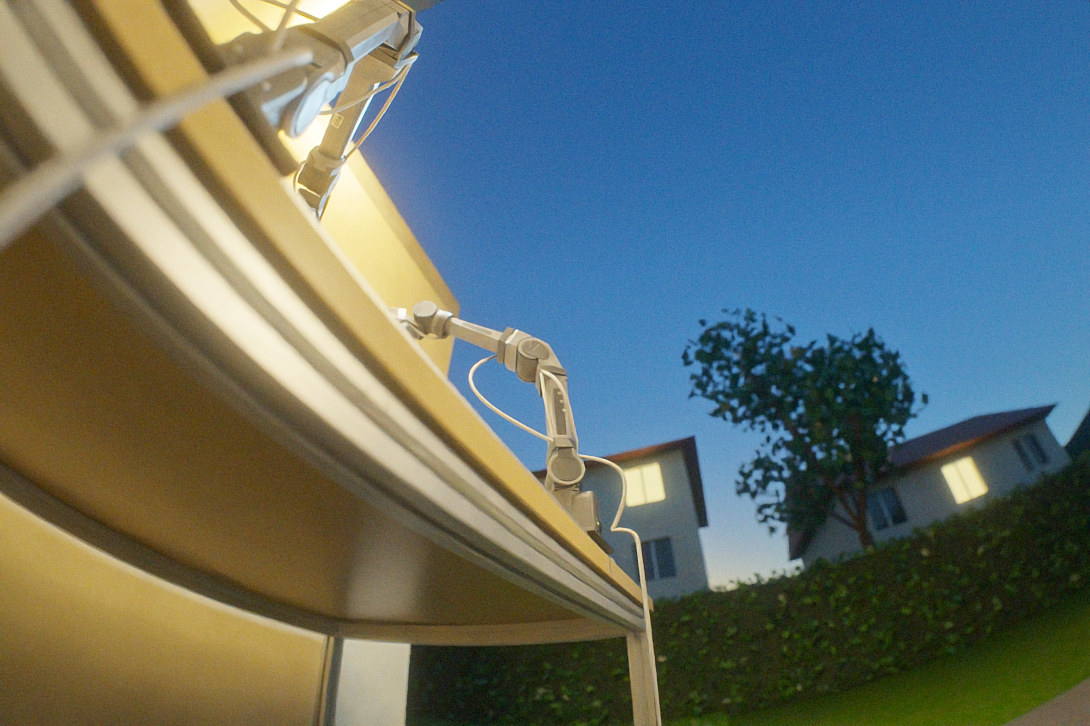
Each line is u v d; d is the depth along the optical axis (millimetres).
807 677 3535
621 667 4358
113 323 191
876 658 3334
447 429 284
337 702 1043
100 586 551
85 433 291
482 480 331
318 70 244
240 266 156
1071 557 2728
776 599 4225
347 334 214
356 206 1918
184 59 116
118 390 241
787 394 8701
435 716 4546
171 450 309
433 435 281
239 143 149
